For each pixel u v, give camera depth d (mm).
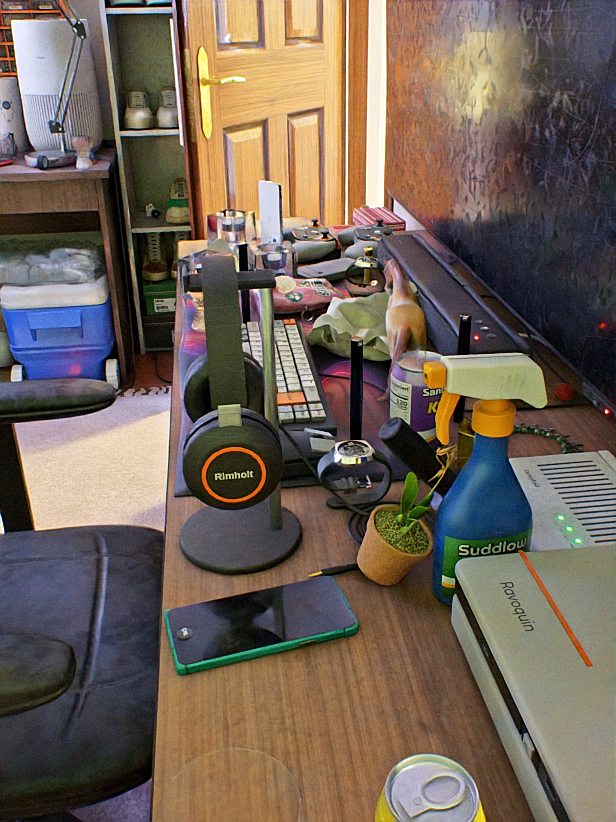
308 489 879
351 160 3112
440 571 694
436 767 403
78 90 2609
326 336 1184
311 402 1013
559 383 1111
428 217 1612
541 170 1044
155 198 3159
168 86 2870
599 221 902
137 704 932
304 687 625
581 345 979
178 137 3072
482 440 647
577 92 923
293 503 855
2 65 2851
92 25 2886
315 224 1737
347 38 2918
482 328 1114
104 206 2571
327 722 595
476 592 618
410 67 1631
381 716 599
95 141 2717
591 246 927
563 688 531
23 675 698
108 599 1085
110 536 1223
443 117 1443
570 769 476
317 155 2930
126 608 1071
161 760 567
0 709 692
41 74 2559
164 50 2937
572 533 738
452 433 987
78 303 2628
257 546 774
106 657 990
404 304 1018
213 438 652
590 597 611
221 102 2418
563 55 949
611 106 850
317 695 618
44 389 1203
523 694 527
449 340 1138
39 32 2510
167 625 679
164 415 2606
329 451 896
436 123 1490
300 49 2696
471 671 638
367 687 624
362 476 853
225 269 661
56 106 2603
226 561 754
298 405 999
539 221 1067
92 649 1007
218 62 2368
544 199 1044
